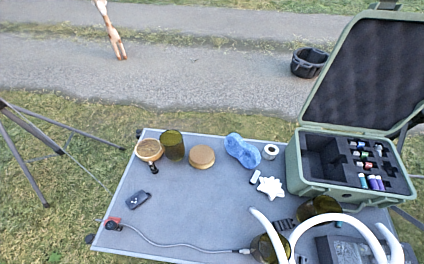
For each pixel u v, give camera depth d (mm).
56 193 1121
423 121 502
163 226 416
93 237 400
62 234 989
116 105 1554
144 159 490
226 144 503
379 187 377
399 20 287
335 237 360
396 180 384
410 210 1076
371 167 408
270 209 439
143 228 413
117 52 1859
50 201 1087
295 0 2846
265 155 503
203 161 477
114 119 1464
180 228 414
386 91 372
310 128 457
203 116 1488
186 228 414
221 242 399
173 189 465
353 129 446
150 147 503
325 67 352
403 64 333
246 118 1479
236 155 498
